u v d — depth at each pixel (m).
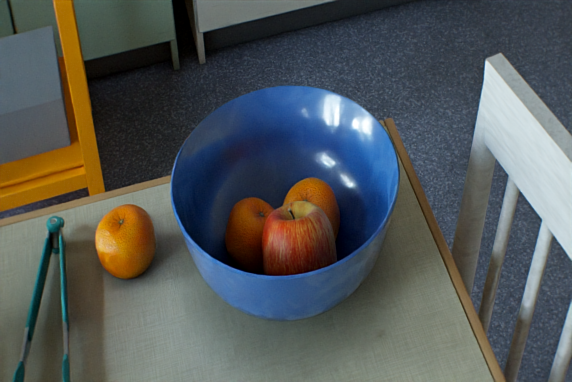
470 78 2.466
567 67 2.469
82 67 1.983
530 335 1.939
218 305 0.991
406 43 2.577
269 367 0.937
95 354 0.961
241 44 2.621
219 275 0.896
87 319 0.991
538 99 0.935
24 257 1.052
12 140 2.100
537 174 0.936
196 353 0.954
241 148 1.050
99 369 0.949
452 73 2.484
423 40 2.580
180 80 2.537
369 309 0.975
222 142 1.034
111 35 2.445
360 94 2.454
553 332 1.940
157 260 1.037
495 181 2.223
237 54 2.594
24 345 0.946
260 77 2.524
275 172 1.062
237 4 2.492
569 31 2.564
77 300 1.008
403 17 2.652
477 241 1.086
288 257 0.916
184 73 2.555
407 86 2.462
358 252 0.882
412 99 2.428
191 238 0.905
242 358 0.946
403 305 0.976
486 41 2.560
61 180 2.103
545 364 1.892
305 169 1.060
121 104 2.489
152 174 2.312
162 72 2.564
